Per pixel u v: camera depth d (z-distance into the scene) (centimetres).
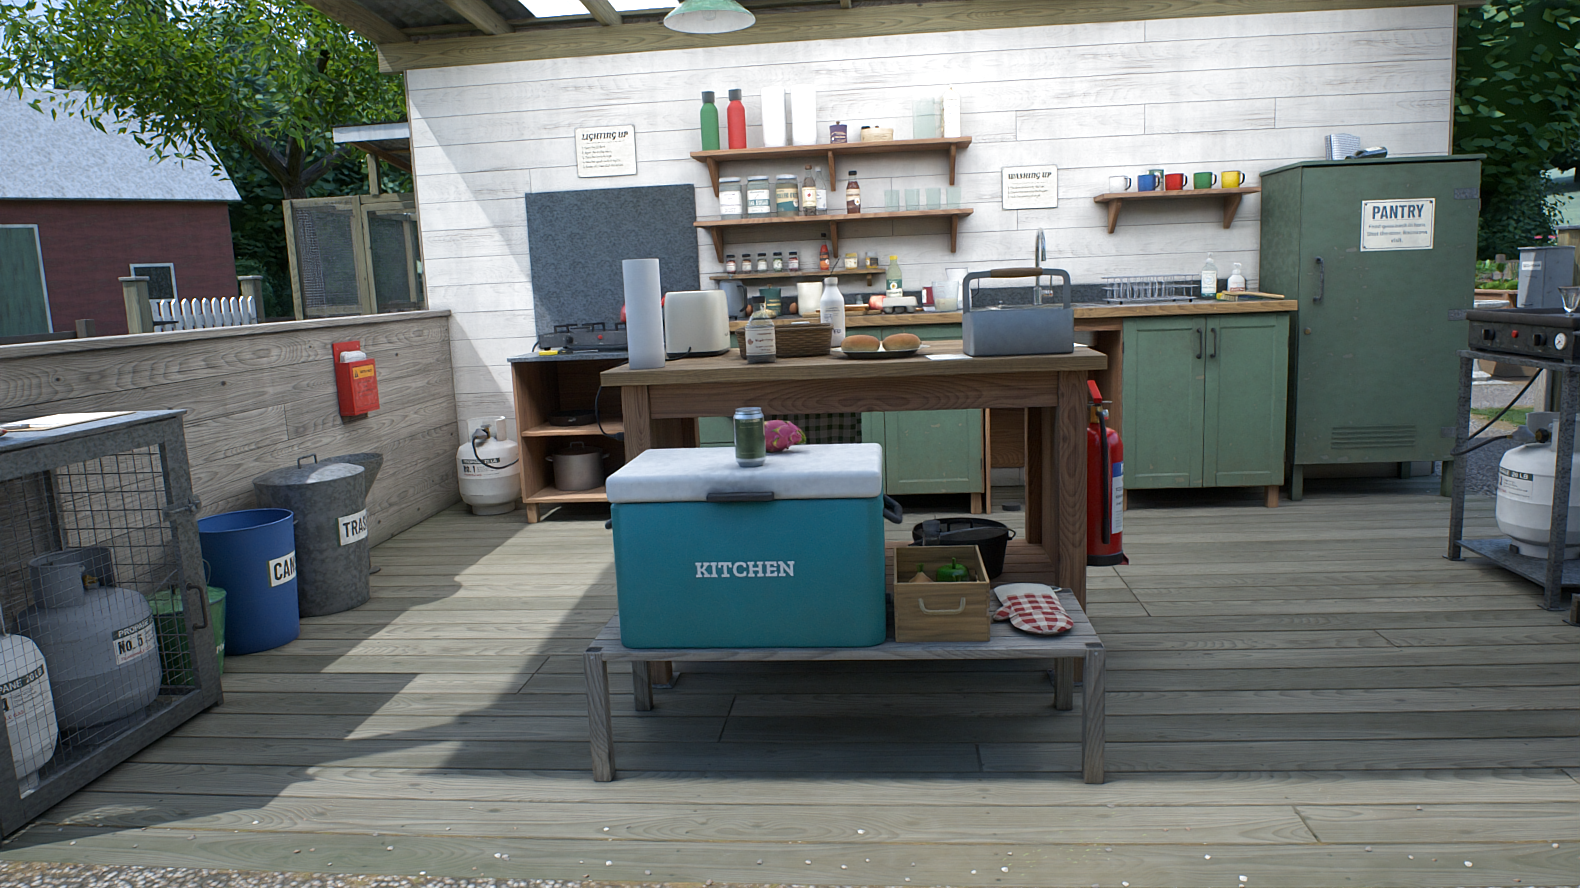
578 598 353.2
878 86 479.8
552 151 499.5
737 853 190.8
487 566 399.5
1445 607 303.8
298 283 918.2
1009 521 434.7
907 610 212.8
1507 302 805.5
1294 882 172.9
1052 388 251.0
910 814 201.9
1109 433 278.2
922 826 197.3
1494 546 339.4
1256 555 367.8
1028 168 478.9
